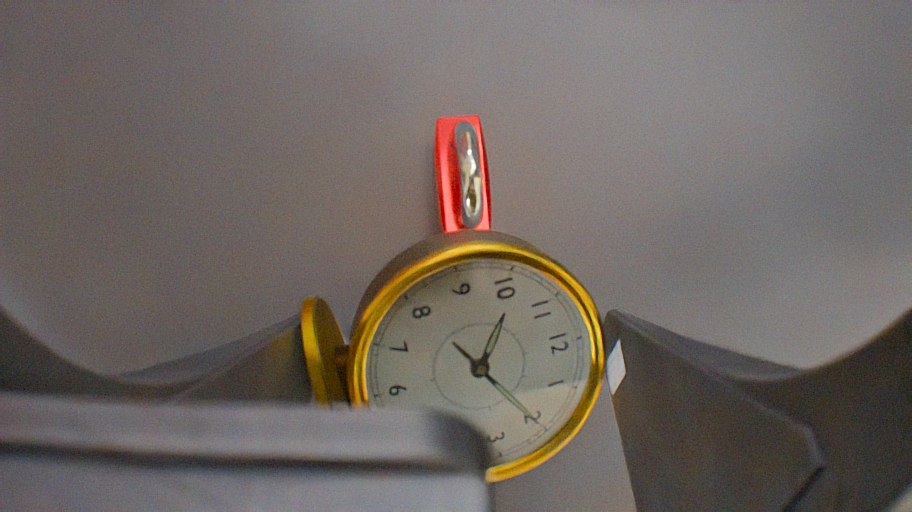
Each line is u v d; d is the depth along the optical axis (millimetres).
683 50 246
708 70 246
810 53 249
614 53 244
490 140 242
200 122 236
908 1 252
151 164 235
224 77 237
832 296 249
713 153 246
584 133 243
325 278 238
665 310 245
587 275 243
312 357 138
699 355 105
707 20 246
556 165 243
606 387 243
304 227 238
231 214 237
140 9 235
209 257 236
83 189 233
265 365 120
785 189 248
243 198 237
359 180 239
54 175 233
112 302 234
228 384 102
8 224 232
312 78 238
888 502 55
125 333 234
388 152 240
